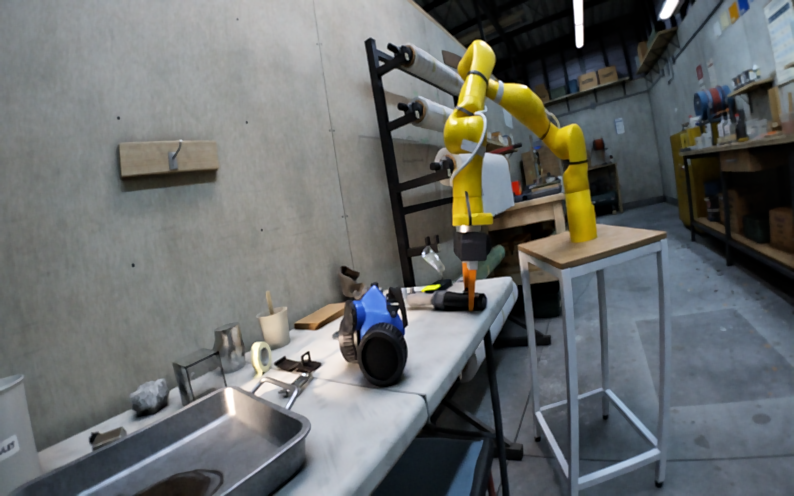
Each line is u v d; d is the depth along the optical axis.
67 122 0.536
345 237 1.297
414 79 1.987
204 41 0.849
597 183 6.731
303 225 1.123
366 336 0.501
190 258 0.776
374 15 1.681
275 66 1.079
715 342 1.327
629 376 1.439
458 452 0.796
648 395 1.246
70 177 0.540
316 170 1.203
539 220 2.272
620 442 1.080
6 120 0.427
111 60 0.622
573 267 0.826
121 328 0.608
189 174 0.794
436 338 0.644
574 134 0.964
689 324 1.602
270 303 0.845
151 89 0.712
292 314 1.039
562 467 0.945
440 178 1.299
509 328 2.593
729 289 1.729
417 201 1.822
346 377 0.569
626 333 1.843
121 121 0.644
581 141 0.972
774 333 1.120
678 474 0.814
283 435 0.390
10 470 0.274
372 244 1.438
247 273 0.918
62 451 0.402
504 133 4.022
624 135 6.320
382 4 1.772
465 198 0.712
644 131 6.032
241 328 0.878
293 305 1.047
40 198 0.485
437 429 1.034
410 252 1.427
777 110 1.454
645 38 5.321
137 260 0.659
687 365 1.290
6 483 0.266
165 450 0.396
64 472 0.286
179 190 0.766
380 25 1.721
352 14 1.507
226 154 0.896
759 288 1.544
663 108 5.013
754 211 1.910
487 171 1.618
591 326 2.125
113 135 0.627
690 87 3.513
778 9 1.409
